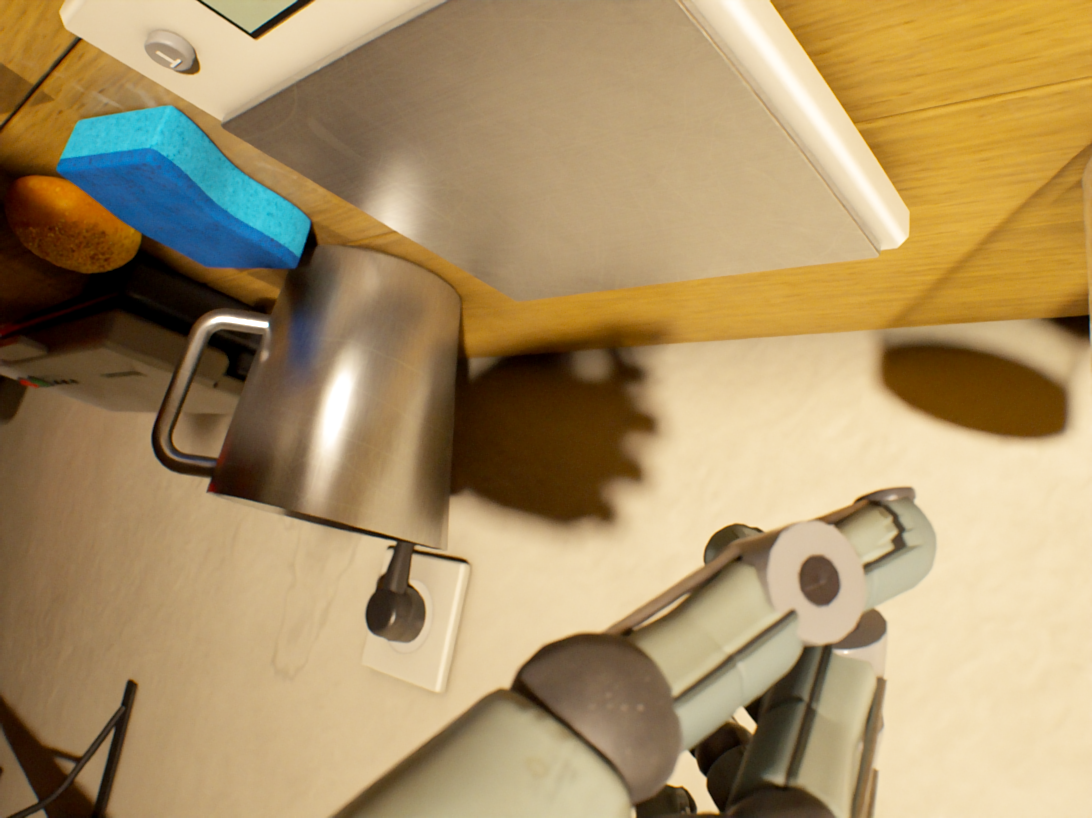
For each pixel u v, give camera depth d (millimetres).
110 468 977
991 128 221
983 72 200
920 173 251
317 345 377
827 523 117
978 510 333
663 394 465
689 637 97
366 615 504
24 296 495
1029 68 194
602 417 487
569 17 176
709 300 386
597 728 84
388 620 489
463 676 481
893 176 256
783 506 393
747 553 109
